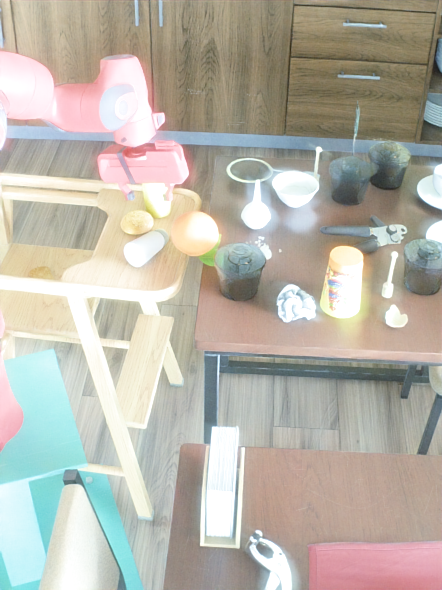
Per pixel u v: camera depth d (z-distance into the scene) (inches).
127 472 81.40
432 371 77.18
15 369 70.61
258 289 67.88
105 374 74.66
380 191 79.43
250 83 132.76
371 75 130.35
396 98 132.59
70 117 63.35
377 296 67.37
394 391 99.45
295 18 125.21
